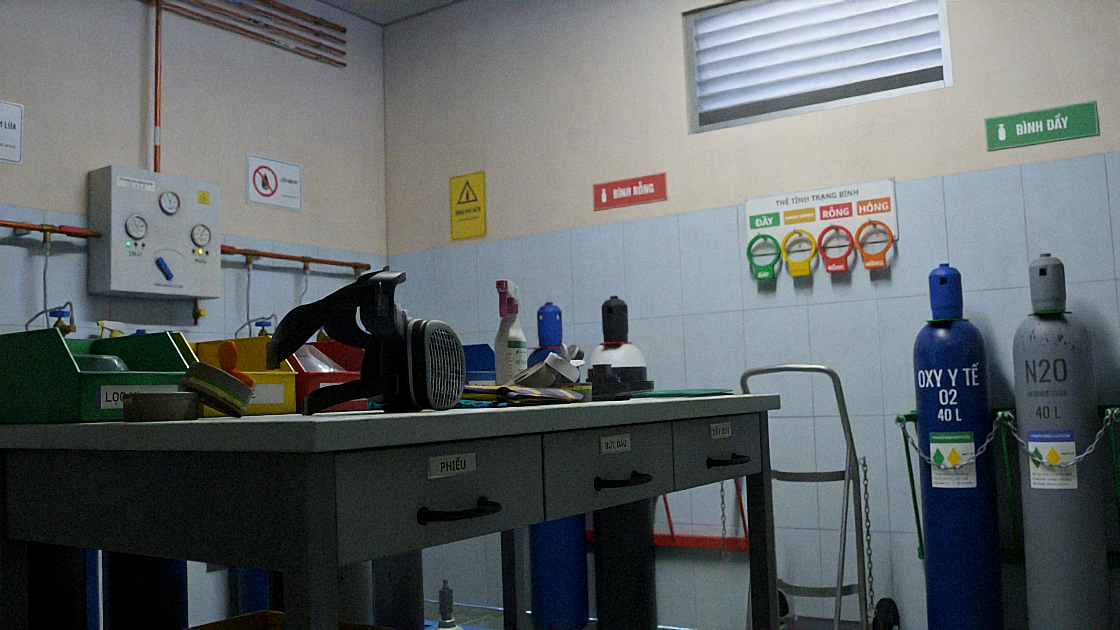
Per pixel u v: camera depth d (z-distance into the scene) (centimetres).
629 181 396.6
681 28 387.1
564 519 378.8
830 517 344.7
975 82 324.2
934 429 301.2
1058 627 278.1
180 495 110.7
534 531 382.1
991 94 321.2
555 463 135.7
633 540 361.5
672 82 388.3
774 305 360.2
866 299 341.5
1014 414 308.6
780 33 368.3
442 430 112.2
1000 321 316.5
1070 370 281.2
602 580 364.2
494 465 124.3
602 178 404.3
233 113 399.4
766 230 362.6
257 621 167.9
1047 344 283.8
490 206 436.0
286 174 420.3
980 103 323.1
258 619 168.1
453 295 445.2
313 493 98.8
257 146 408.6
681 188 383.9
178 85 378.0
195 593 366.9
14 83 323.0
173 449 109.0
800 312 354.6
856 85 352.0
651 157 392.0
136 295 350.1
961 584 293.8
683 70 385.8
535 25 427.1
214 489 107.4
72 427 120.8
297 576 98.2
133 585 160.9
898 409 333.5
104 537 118.9
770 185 363.4
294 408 151.5
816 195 352.6
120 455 117.7
